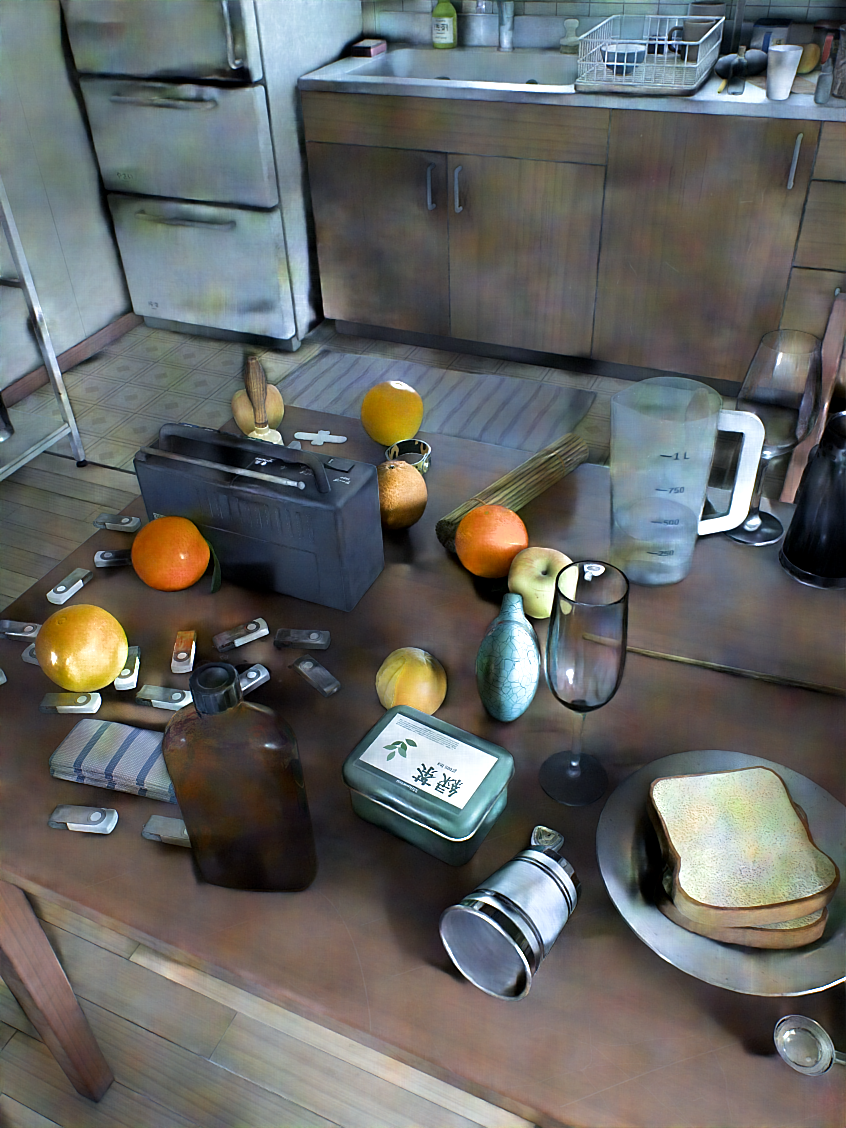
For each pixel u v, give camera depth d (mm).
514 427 2627
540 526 1083
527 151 2491
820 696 859
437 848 727
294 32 2657
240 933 697
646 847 729
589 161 2439
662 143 2341
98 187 2987
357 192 2767
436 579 1015
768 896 650
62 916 1493
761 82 2349
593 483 1148
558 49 2800
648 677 887
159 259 3033
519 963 664
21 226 2748
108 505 2412
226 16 2421
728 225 2388
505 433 2603
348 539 922
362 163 2707
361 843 754
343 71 2673
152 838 766
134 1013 1364
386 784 725
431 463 1200
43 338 2332
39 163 2755
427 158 2617
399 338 3087
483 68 2846
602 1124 585
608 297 2632
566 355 2869
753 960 651
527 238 2631
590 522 1085
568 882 666
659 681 882
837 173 2218
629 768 803
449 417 2684
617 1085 603
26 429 2457
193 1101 1266
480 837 737
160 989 1391
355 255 2894
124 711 879
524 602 926
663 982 655
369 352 3055
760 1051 616
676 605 965
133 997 1383
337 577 943
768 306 2463
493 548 957
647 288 2570
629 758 811
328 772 813
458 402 2754
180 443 993
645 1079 605
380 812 745
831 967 637
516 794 786
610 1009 641
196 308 3087
